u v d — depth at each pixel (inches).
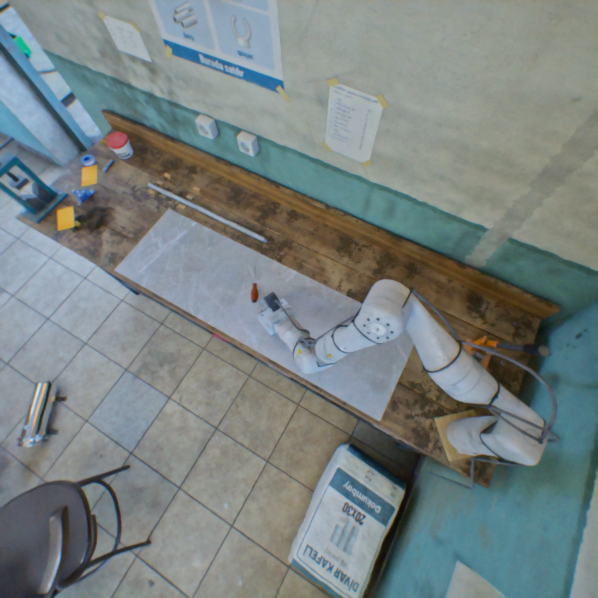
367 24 25.95
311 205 48.83
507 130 27.28
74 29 44.41
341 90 31.84
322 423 70.54
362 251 48.98
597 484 26.51
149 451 69.16
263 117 40.28
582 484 27.84
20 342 79.46
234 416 71.54
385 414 39.81
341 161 39.84
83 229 51.79
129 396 73.76
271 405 72.27
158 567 61.23
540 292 41.39
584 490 27.37
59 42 48.60
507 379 41.10
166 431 70.65
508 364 41.84
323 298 46.05
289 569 60.64
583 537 25.42
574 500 27.81
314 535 54.24
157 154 57.84
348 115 33.81
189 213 52.54
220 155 52.10
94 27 42.09
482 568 34.32
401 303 23.64
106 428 71.18
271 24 29.86
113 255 49.74
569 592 24.34
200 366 76.08
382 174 38.26
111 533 63.54
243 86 37.75
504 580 30.74
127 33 39.95
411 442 38.51
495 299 45.34
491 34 22.60
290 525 63.36
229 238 50.46
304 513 64.09
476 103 26.75
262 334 44.17
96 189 54.99
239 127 44.11
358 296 46.09
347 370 41.99
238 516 64.14
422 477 61.46
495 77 24.58
